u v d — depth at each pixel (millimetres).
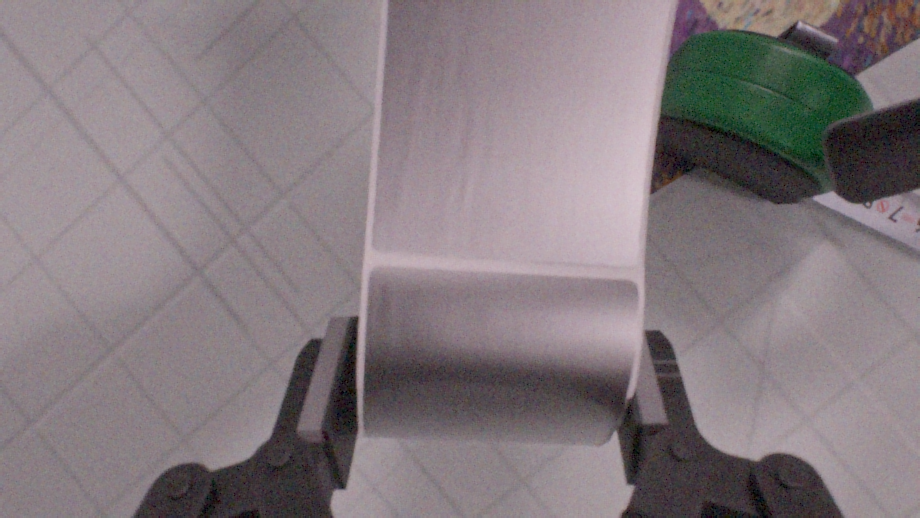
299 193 267
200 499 122
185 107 270
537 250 133
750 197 250
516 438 150
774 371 251
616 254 134
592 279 133
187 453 275
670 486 119
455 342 130
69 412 280
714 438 254
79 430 280
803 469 120
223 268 271
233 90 268
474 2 126
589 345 132
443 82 129
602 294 132
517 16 127
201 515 121
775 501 115
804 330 249
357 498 269
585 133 132
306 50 265
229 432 273
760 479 119
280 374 270
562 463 260
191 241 272
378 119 130
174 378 275
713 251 252
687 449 123
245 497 127
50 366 280
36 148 277
